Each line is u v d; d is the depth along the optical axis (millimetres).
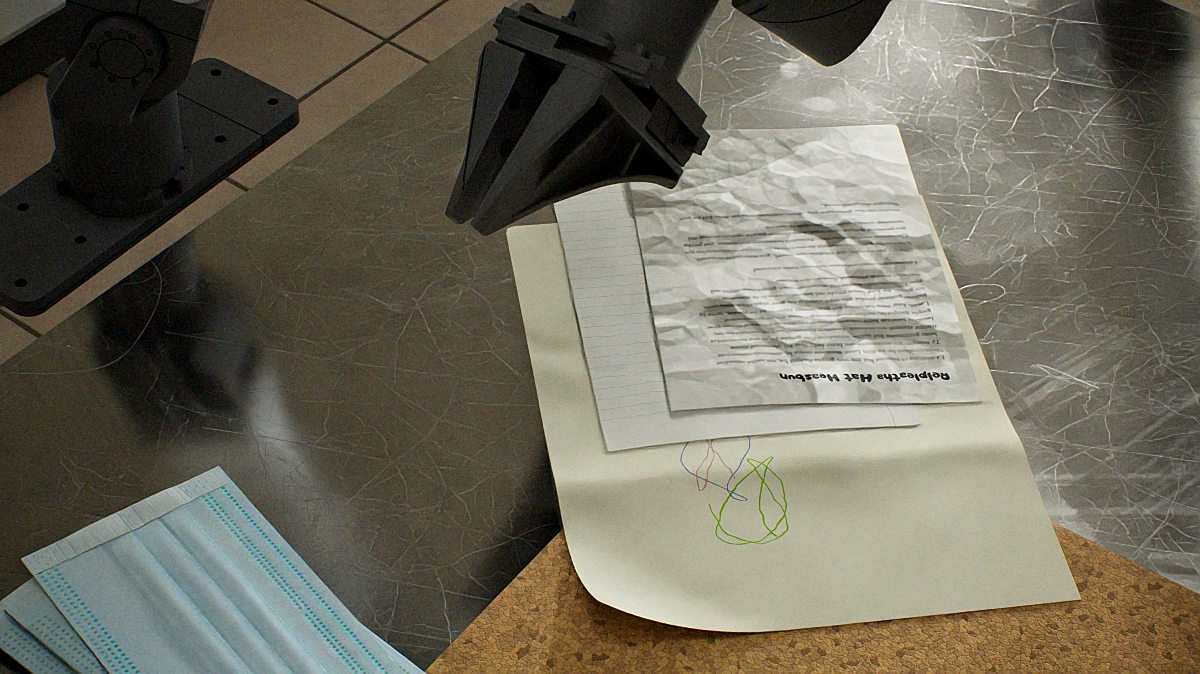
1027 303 1188
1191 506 1092
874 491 1085
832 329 1166
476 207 1038
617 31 1049
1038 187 1253
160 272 1185
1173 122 1296
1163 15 1367
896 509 1079
